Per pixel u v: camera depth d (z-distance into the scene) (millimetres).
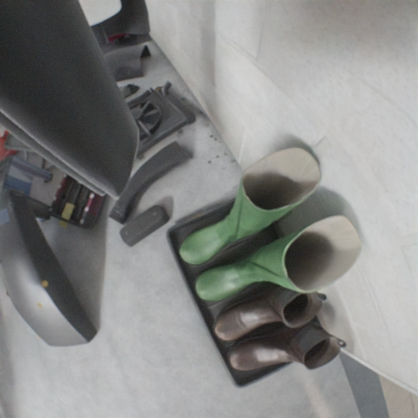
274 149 394
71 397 394
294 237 221
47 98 127
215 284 483
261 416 385
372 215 203
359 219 230
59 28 105
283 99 283
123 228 561
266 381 431
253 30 242
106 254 579
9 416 293
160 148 707
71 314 427
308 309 370
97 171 245
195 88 737
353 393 374
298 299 450
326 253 278
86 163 218
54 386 402
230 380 439
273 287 495
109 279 552
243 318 446
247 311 445
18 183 496
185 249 519
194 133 725
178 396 422
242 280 448
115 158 279
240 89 401
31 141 152
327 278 216
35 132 133
